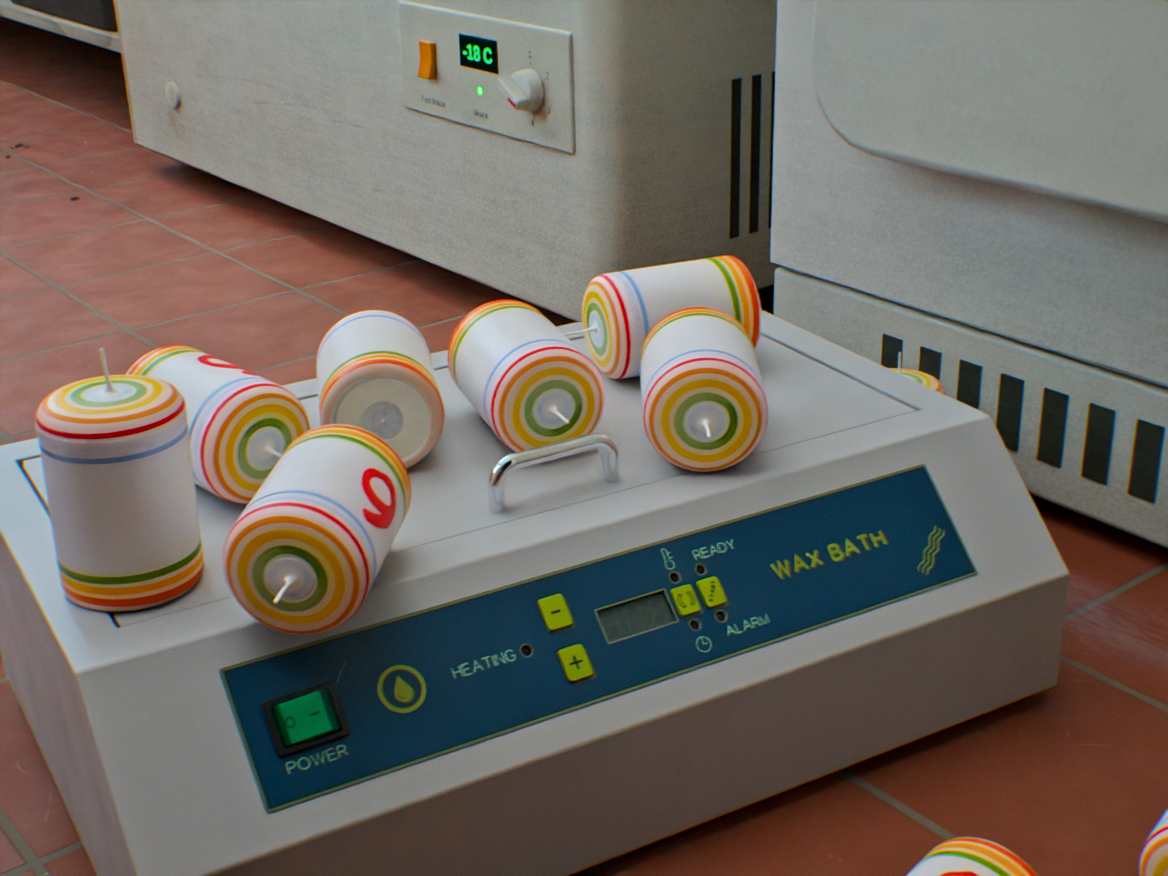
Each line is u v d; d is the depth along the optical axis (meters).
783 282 1.034
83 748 0.585
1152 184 0.754
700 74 1.118
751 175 1.179
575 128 1.102
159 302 1.335
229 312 1.306
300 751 0.573
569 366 0.696
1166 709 0.742
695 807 0.655
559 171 1.130
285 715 0.573
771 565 0.672
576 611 0.633
